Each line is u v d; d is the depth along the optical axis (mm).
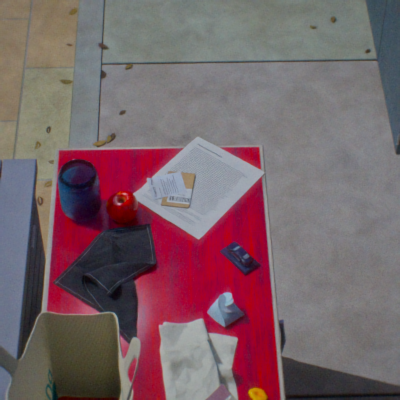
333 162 4145
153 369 2480
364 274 3800
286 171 4113
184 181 2847
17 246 3103
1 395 2789
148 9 4728
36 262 3388
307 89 4405
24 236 3127
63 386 2408
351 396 3499
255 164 2893
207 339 2511
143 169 2879
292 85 4420
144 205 2798
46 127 4254
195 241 2722
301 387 3504
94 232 2740
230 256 2680
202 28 4648
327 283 3774
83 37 4603
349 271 3808
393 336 3633
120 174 2867
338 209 3992
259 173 2871
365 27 4658
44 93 4378
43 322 2216
